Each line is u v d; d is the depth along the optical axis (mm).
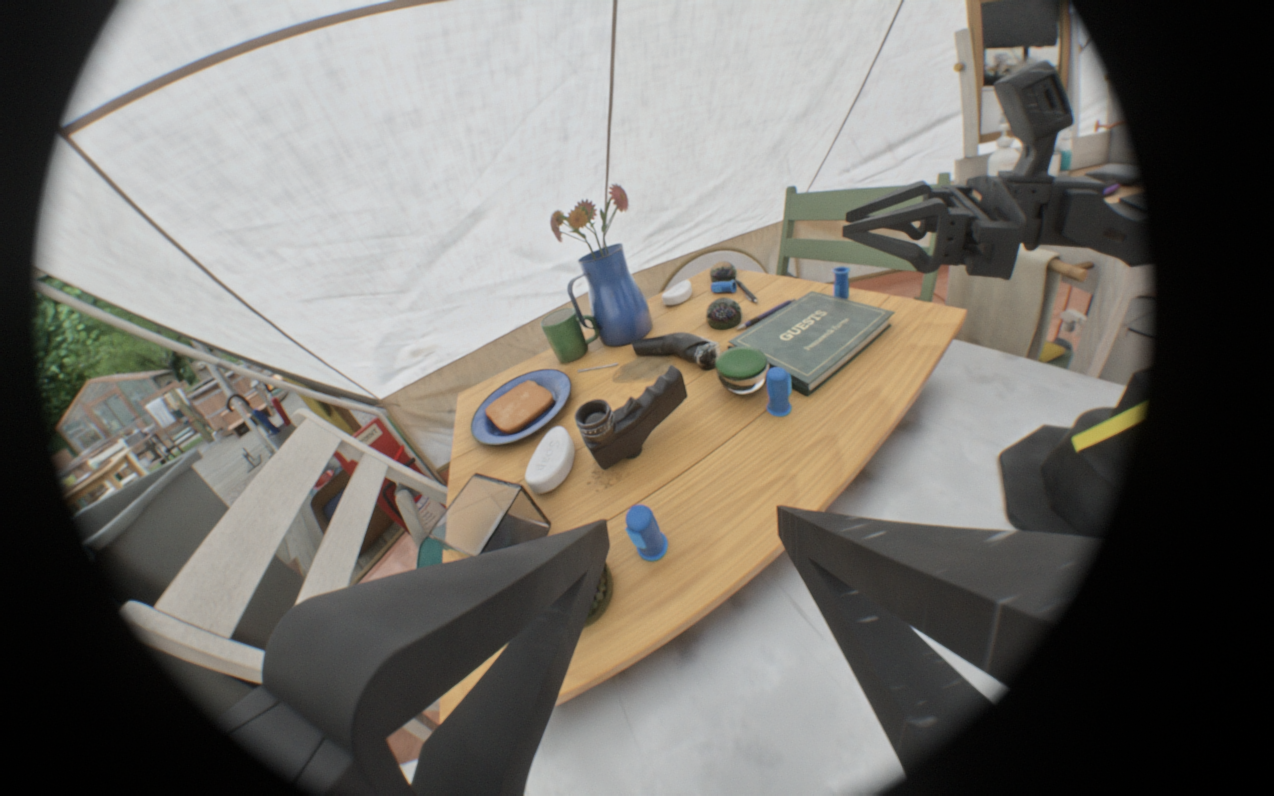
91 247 256
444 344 1069
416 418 1214
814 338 389
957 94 665
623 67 549
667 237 1261
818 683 150
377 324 746
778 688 159
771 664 176
